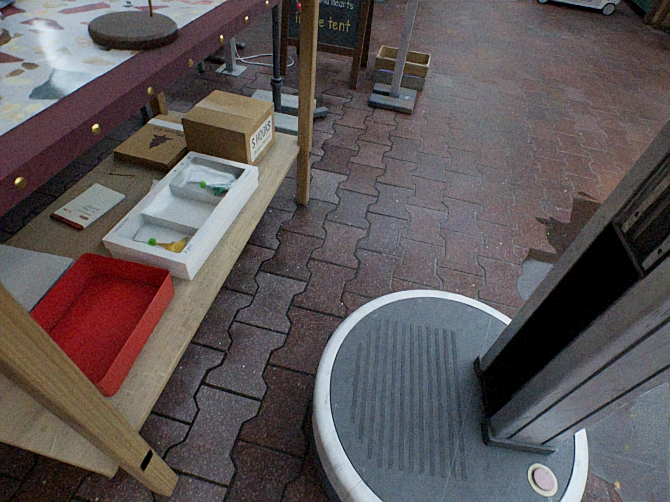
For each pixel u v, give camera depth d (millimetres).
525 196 1642
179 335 782
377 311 858
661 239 392
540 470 655
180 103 1911
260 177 1153
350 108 2028
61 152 283
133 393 695
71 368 422
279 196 1495
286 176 1585
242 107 1148
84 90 329
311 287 1213
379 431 684
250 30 2681
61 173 1474
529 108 2233
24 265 846
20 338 347
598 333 442
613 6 3801
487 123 2057
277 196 1494
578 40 3215
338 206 1486
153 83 365
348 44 2061
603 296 582
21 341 349
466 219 1504
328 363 763
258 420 927
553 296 597
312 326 1118
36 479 804
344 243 1355
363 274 1268
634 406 1040
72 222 951
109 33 384
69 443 631
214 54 2349
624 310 407
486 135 1968
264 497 821
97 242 927
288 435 910
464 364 789
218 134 1082
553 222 1542
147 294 836
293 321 1124
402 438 678
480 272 1320
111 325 778
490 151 1864
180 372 989
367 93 2167
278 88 1689
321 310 1158
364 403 715
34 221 955
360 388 735
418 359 787
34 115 297
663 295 362
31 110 299
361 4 1936
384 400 722
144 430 888
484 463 663
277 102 1735
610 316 427
